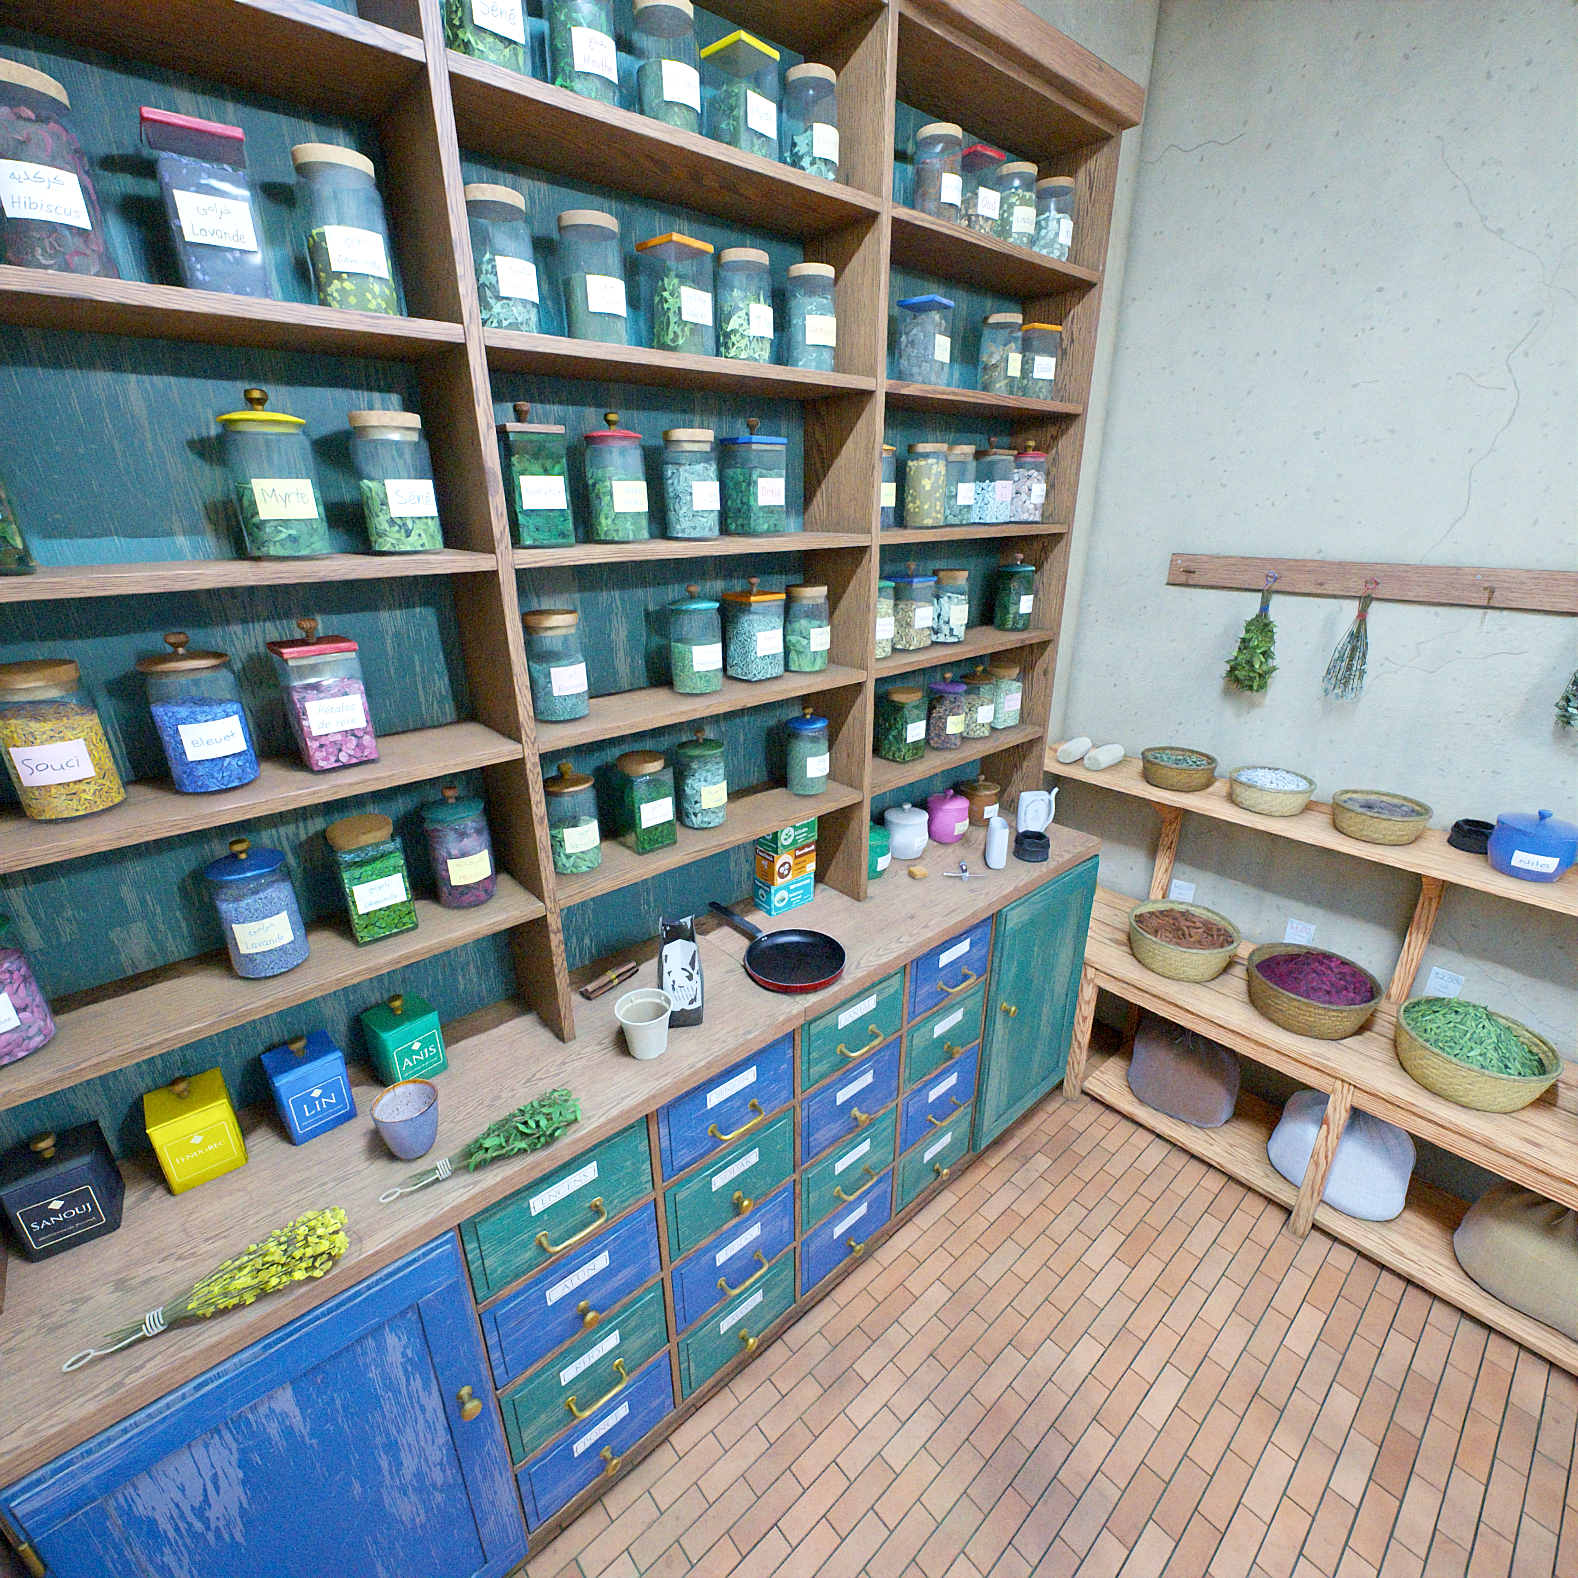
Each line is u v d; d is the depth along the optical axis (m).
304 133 0.905
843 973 1.471
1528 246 1.518
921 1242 1.928
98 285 0.701
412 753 1.056
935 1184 1.967
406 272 0.989
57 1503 0.768
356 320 0.833
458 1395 1.070
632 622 1.368
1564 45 1.424
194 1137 1.004
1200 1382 1.619
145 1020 0.928
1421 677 1.809
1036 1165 2.145
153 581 0.782
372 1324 0.951
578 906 1.456
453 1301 1.024
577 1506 1.421
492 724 1.165
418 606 1.128
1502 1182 1.767
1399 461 1.743
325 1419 0.951
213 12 0.725
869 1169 1.693
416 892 1.225
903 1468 1.485
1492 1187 1.790
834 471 1.467
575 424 1.206
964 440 1.818
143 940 1.017
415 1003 1.208
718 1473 1.475
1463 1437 1.521
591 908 1.477
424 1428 1.058
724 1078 1.302
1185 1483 1.454
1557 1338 1.648
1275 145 1.770
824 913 1.683
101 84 0.792
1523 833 1.582
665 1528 1.396
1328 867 2.056
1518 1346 1.682
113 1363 0.815
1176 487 2.107
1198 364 1.995
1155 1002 2.071
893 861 1.919
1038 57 1.344
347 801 1.136
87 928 0.974
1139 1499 1.431
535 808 1.131
